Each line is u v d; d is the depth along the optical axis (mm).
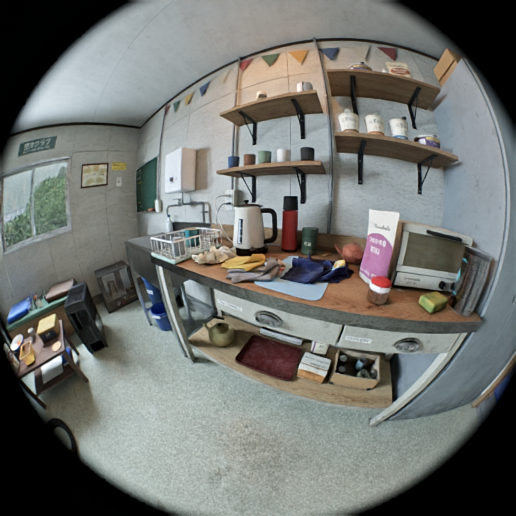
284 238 754
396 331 273
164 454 218
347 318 329
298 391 615
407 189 552
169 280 771
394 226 353
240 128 861
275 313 449
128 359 778
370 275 432
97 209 1231
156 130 1259
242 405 659
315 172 712
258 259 542
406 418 291
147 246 1185
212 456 301
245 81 735
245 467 260
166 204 1377
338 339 396
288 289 436
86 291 801
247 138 861
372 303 345
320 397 561
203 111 943
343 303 361
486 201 145
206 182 1083
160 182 1363
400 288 394
